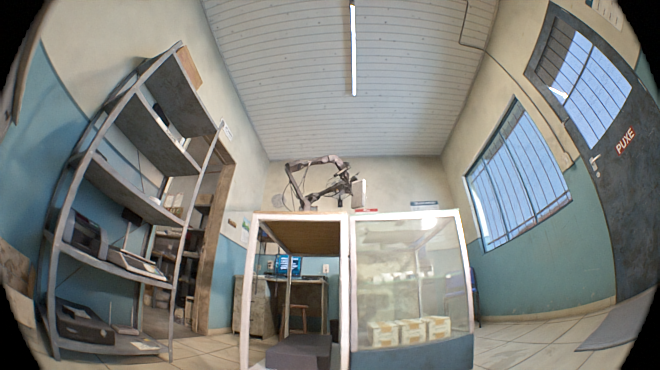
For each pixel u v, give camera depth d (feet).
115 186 2.184
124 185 2.156
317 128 10.343
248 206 9.533
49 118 0.934
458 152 9.508
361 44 6.455
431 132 10.236
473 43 5.616
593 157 2.037
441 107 8.719
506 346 2.683
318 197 5.976
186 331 4.770
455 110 8.755
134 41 2.523
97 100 2.036
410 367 2.123
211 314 5.600
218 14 4.994
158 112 3.498
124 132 2.863
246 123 9.319
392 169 11.611
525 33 3.256
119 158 2.869
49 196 1.103
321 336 4.218
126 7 1.786
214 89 6.427
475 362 2.564
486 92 6.392
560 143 3.164
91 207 2.120
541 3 1.945
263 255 9.718
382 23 5.652
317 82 7.995
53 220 1.160
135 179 3.364
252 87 8.059
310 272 9.182
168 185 4.506
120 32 1.999
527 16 2.798
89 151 1.449
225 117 7.401
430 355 2.171
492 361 2.276
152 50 3.202
